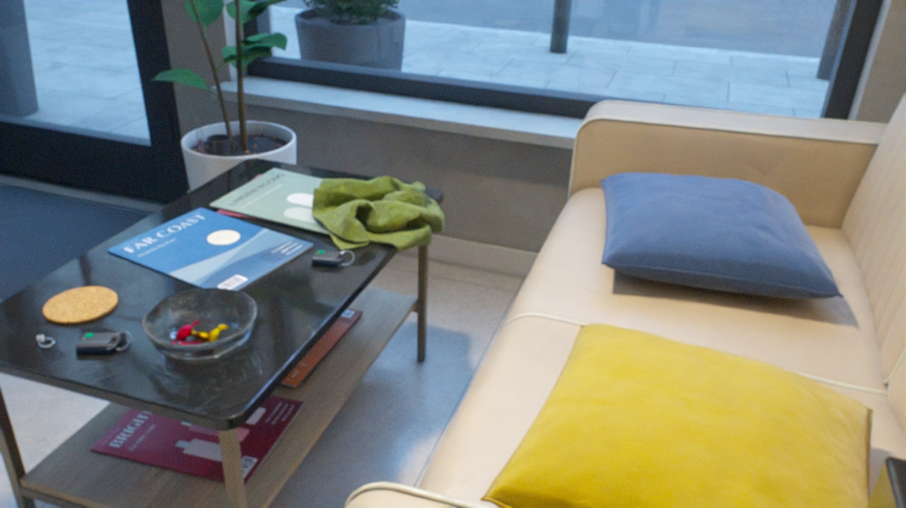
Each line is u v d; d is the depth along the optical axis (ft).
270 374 3.342
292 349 3.512
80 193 8.428
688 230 3.980
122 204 8.207
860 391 3.438
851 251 4.603
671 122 5.042
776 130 4.881
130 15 7.342
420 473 4.781
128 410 4.403
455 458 2.891
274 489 3.893
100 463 4.027
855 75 5.724
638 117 5.132
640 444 2.465
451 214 7.050
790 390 2.755
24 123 8.442
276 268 4.176
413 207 4.603
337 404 4.496
